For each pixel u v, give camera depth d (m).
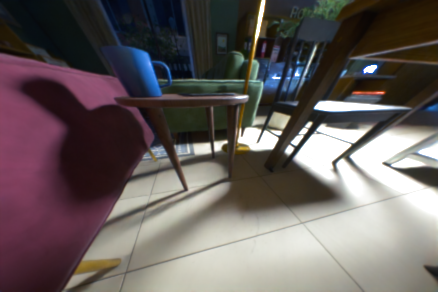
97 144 0.266
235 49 2.580
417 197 0.513
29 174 0.151
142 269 0.310
